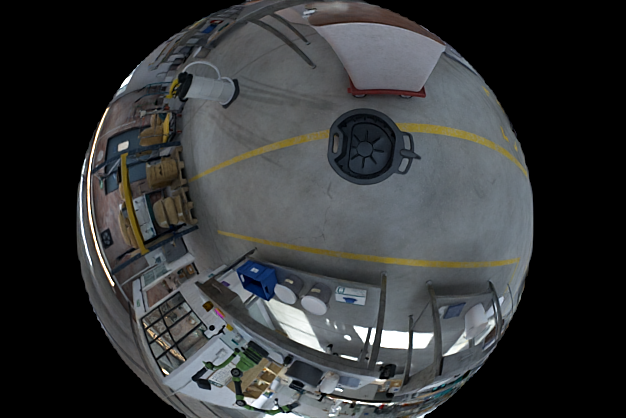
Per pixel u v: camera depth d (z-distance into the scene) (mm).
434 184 679
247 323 710
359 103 710
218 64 964
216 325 1007
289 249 1473
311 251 1343
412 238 867
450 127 472
